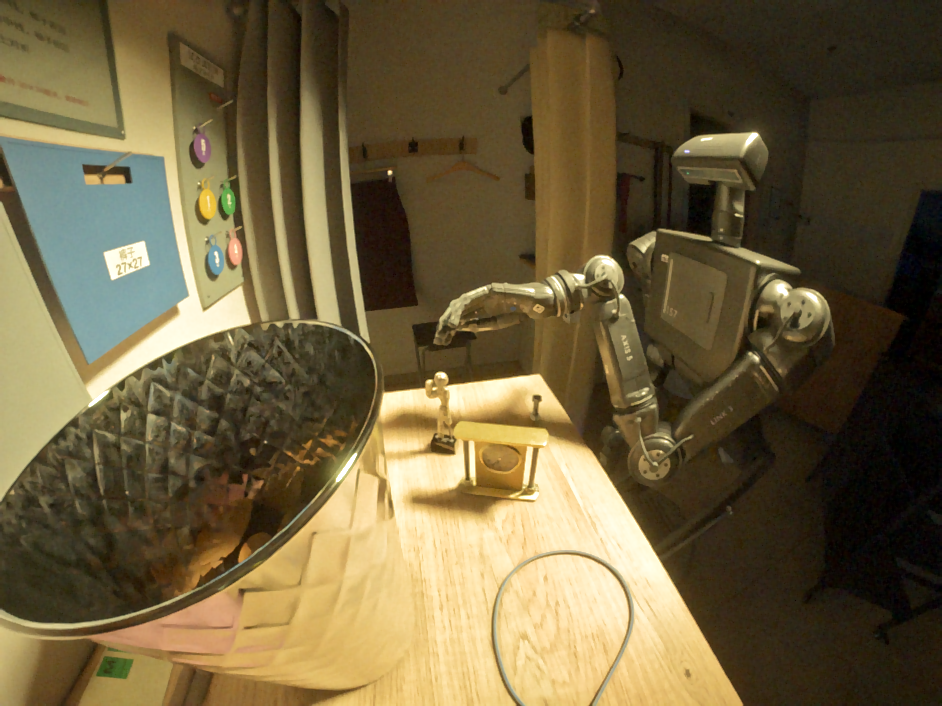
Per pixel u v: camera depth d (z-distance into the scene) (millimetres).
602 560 318
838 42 792
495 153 1656
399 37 1187
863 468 669
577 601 280
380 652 172
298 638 93
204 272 526
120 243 259
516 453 391
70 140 163
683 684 168
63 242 169
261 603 73
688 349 535
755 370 343
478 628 261
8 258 113
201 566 190
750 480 653
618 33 1286
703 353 494
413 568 328
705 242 451
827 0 587
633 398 454
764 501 1120
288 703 163
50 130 137
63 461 93
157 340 388
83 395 202
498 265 1995
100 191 208
